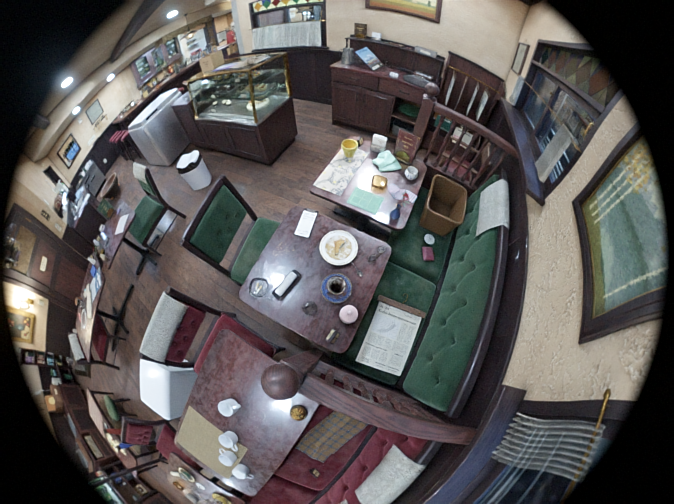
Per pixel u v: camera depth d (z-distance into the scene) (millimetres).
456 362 735
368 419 461
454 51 1130
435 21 837
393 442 730
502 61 843
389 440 772
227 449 725
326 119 2474
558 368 269
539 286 532
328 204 1980
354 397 488
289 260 1106
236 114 1658
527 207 754
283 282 1028
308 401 864
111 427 537
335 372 942
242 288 1053
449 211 1463
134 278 1712
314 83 2340
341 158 1354
